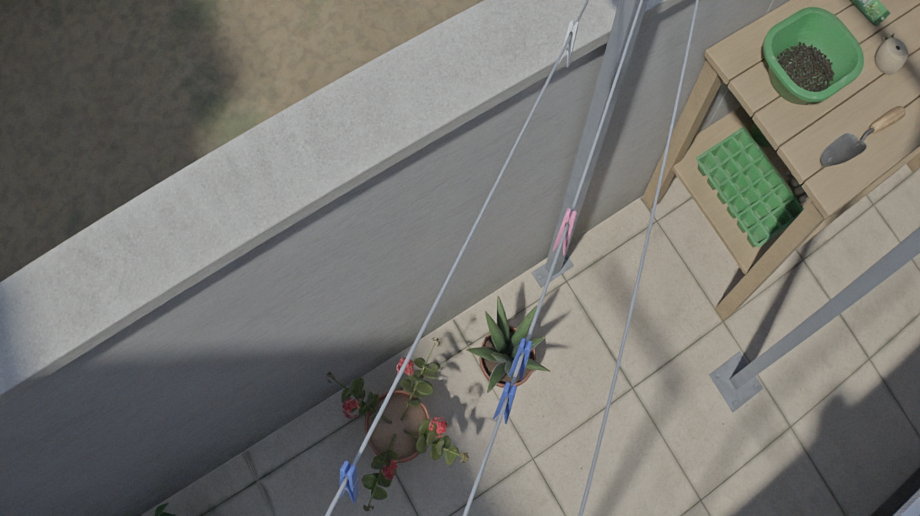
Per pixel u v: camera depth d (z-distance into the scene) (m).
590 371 2.469
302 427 2.407
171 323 1.441
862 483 2.329
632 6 1.357
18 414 1.357
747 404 2.426
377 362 2.435
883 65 1.854
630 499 2.327
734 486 2.336
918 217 2.658
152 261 1.311
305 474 2.356
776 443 2.381
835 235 2.632
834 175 1.773
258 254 1.430
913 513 1.624
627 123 2.010
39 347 1.256
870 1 1.959
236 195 1.354
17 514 1.728
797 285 2.567
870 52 1.902
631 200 2.644
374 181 1.469
